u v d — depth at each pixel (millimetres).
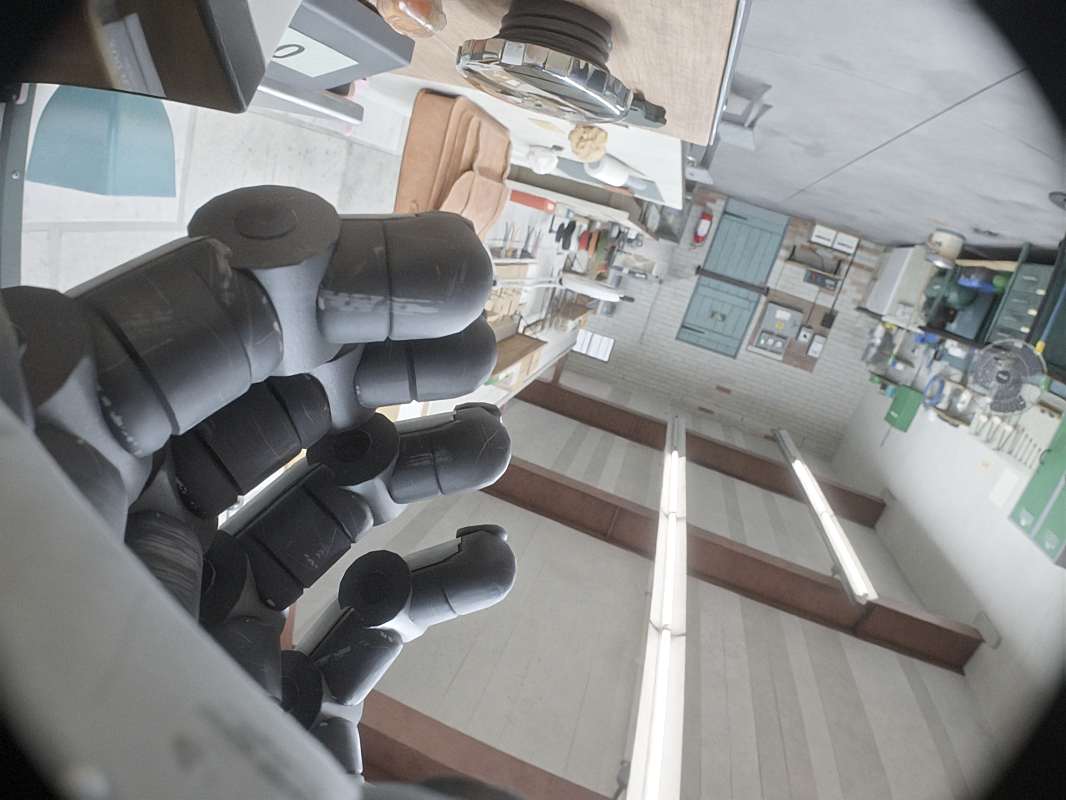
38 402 55
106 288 68
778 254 6854
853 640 3448
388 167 1389
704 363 7505
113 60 79
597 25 195
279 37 92
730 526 4624
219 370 77
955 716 2889
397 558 146
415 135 886
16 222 569
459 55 205
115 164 349
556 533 3770
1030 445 3472
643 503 4589
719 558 3695
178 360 71
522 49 182
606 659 2759
